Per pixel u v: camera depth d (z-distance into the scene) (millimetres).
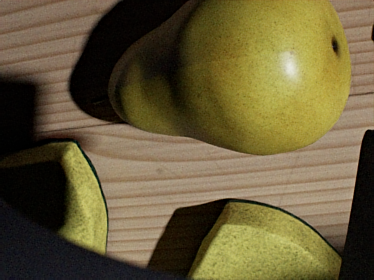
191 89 200
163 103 217
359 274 109
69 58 270
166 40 212
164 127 230
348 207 270
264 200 277
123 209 293
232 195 279
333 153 262
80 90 274
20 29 269
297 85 189
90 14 260
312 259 253
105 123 278
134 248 300
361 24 240
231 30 190
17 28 269
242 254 258
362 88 249
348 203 269
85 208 266
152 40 222
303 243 256
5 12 267
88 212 267
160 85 214
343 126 257
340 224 274
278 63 186
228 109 194
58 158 261
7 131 290
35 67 274
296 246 252
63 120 281
